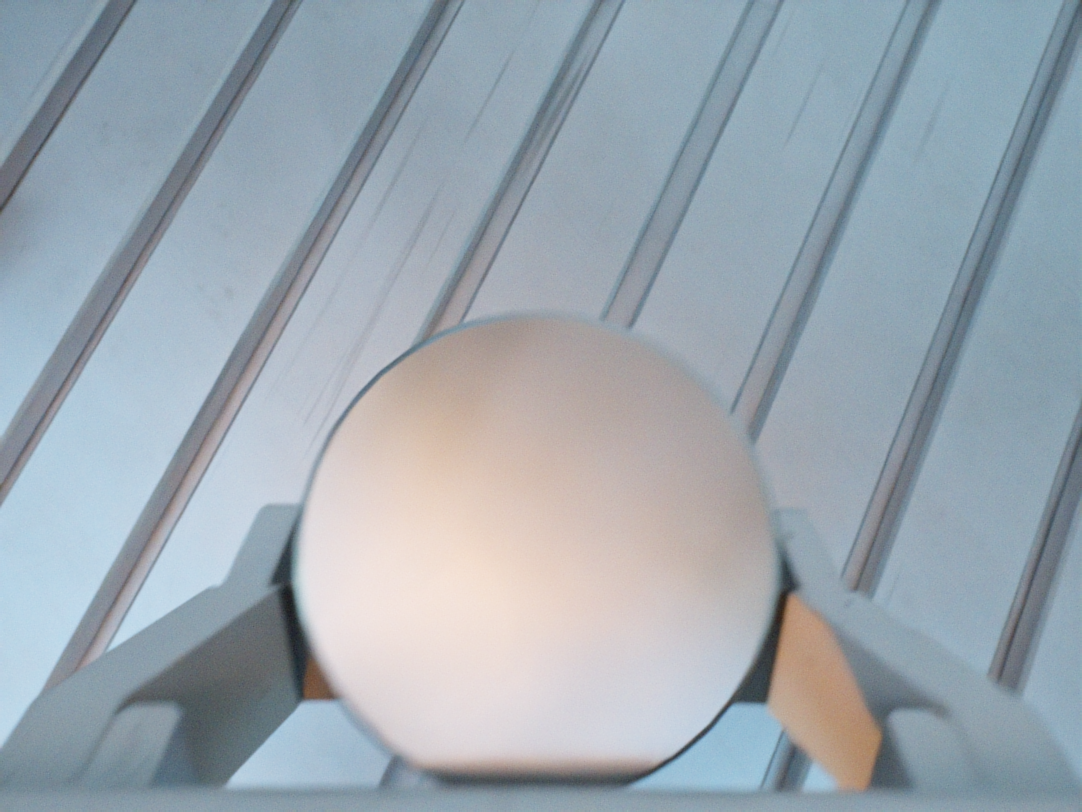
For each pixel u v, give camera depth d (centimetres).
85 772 6.9
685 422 7.2
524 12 28.0
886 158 27.2
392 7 27.9
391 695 6.7
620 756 6.6
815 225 28.0
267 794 6.0
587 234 26.5
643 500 7.0
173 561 24.2
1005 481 25.2
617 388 7.2
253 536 9.9
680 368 7.3
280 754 23.3
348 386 25.4
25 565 24.1
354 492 7.0
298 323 25.7
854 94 27.6
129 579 25.3
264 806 5.9
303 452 24.9
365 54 27.5
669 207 28.0
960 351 26.1
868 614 8.8
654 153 27.1
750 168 27.0
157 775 7.0
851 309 26.2
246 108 27.1
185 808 5.9
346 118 27.1
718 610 6.9
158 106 27.0
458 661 6.8
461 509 7.0
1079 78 27.9
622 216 26.6
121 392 25.2
